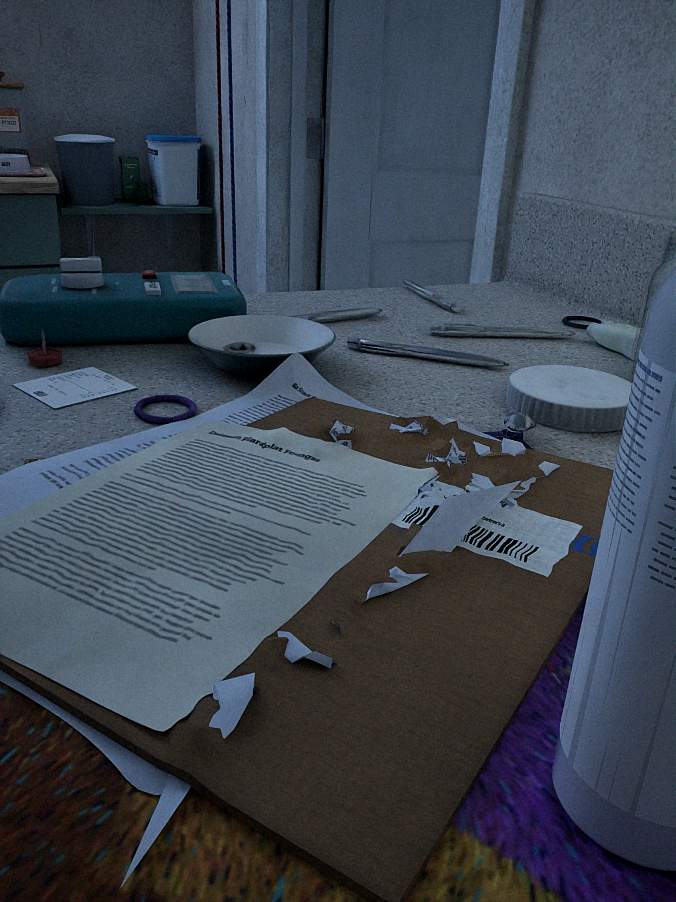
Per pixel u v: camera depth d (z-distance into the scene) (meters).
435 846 0.198
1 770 0.217
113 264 2.464
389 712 0.238
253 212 1.914
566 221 0.779
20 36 2.131
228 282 0.661
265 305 0.741
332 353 0.606
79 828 0.201
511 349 0.637
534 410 0.486
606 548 0.183
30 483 0.375
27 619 0.272
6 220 1.818
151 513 0.345
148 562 0.309
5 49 2.130
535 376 0.521
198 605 0.284
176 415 0.474
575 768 0.202
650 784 0.185
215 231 2.318
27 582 0.293
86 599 0.285
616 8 0.715
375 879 0.186
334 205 1.793
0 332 0.593
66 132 2.266
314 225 1.843
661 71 0.674
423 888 0.189
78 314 0.584
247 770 0.215
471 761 0.222
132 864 0.190
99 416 0.467
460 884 0.191
